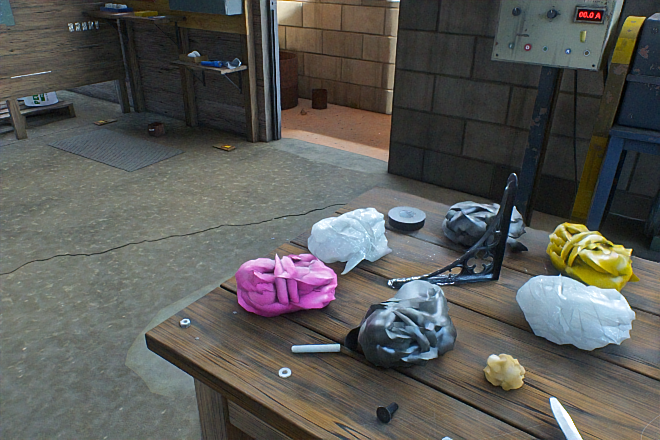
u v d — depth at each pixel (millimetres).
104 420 1587
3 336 1930
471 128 3004
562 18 2003
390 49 4515
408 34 3009
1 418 1589
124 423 1578
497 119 2896
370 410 635
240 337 754
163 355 748
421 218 1067
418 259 958
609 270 832
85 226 2723
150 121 4476
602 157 2102
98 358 1831
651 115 1954
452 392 663
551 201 2895
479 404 646
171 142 3977
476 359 719
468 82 2911
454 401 650
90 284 2243
